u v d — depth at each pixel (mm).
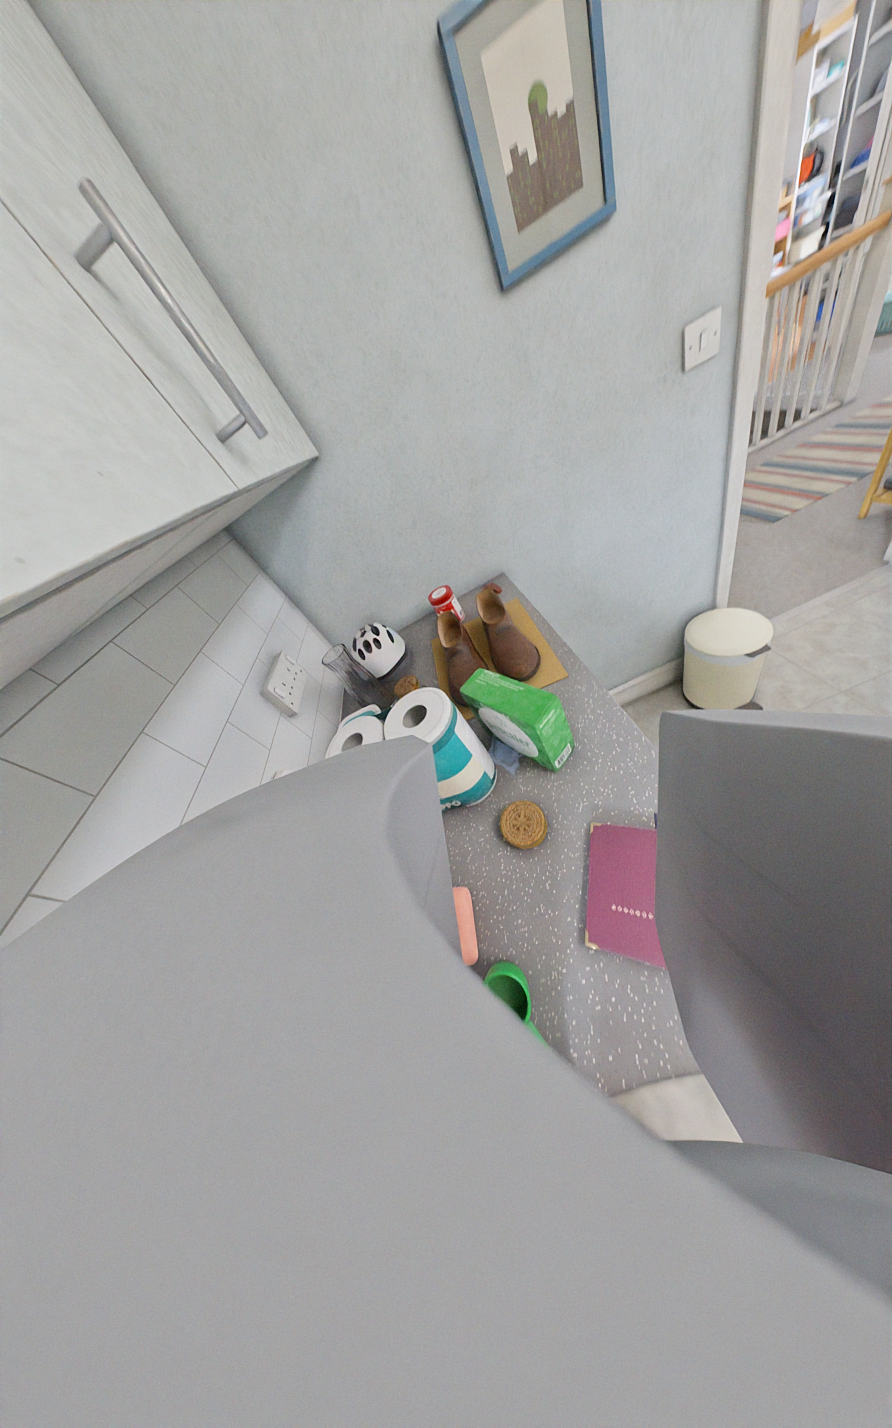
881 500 1369
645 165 517
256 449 368
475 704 525
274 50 408
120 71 400
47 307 167
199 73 410
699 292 634
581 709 559
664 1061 273
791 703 1146
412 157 485
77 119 322
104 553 138
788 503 1756
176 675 496
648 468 856
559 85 449
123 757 377
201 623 593
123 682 416
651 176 526
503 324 634
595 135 485
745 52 452
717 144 510
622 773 458
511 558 976
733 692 1146
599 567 1035
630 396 743
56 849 289
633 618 1190
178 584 582
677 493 910
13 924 245
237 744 546
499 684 500
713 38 442
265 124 445
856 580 1301
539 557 986
